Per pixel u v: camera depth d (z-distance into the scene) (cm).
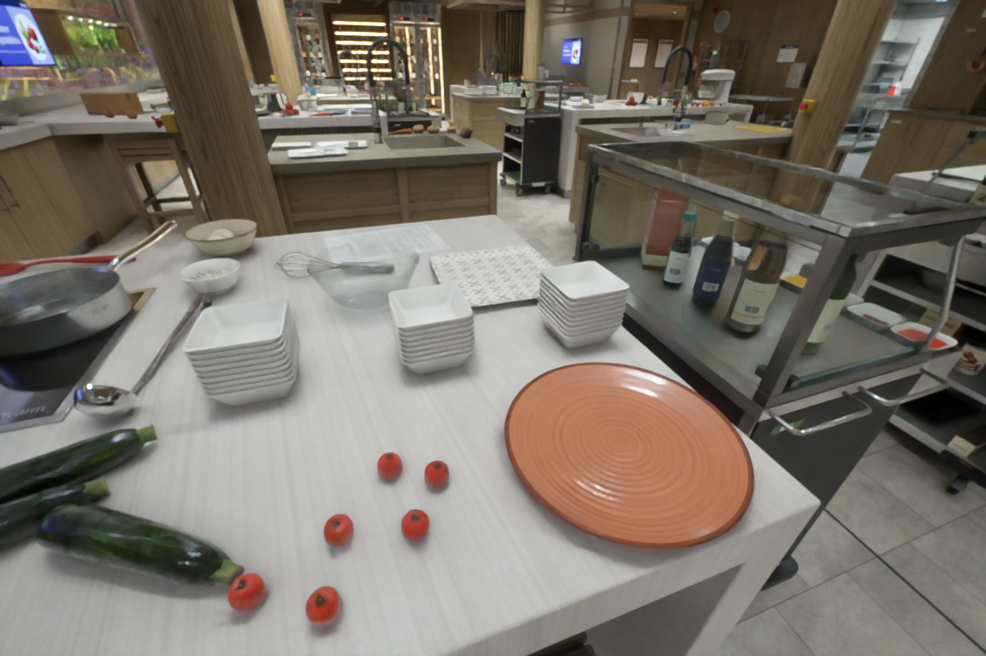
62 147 321.6
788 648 114.2
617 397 60.9
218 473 50.1
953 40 462.9
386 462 48.3
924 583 129.0
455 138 280.6
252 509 46.1
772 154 314.3
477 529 44.4
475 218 132.2
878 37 262.6
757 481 50.0
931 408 172.1
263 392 58.2
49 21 376.4
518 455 50.2
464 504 46.9
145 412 58.5
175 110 172.0
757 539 46.7
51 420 56.6
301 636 36.0
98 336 73.7
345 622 37.0
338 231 120.8
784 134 314.3
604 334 71.6
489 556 42.0
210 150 177.4
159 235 92.8
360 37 998.8
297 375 65.7
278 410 59.1
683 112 315.5
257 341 53.5
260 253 106.6
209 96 168.1
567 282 74.9
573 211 376.6
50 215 295.2
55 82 394.5
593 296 65.7
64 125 310.7
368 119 374.0
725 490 47.0
